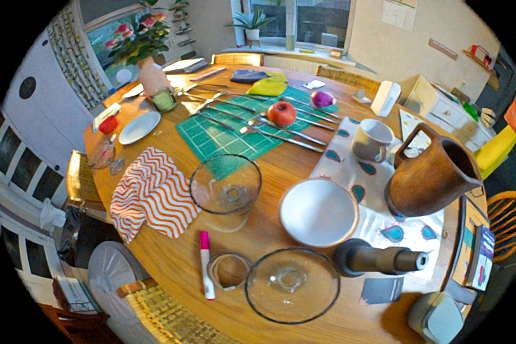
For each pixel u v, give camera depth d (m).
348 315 0.155
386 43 0.811
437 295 0.097
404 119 0.432
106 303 0.237
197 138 0.400
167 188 0.289
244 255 0.236
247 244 0.247
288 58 1.385
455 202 0.242
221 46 1.658
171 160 0.362
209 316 0.166
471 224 0.180
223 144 0.380
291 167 0.335
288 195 0.249
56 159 0.679
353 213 0.223
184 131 0.423
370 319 0.140
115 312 0.227
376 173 0.314
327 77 0.687
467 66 0.372
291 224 0.241
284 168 0.334
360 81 0.626
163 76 0.515
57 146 0.658
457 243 0.176
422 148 0.348
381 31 0.732
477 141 0.490
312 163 0.339
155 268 0.213
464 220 0.197
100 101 1.069
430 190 0.161
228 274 0.216
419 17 0.358
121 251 0.433
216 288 0.200
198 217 0.277
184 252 0.237
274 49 1.371
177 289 0.193
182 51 1.743
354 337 0.121
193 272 0.216
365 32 0.829
